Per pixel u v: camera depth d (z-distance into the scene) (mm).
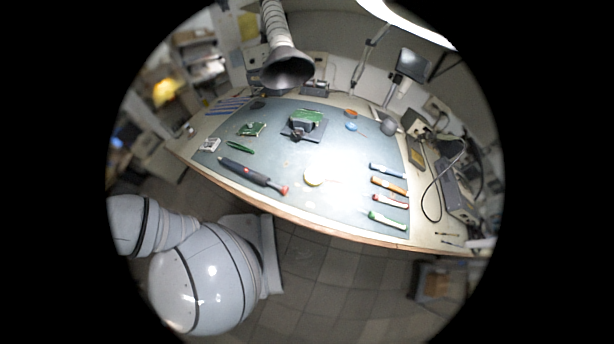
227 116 346
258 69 290
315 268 729
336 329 427
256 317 467
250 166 224
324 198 196
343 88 474
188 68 680
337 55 317
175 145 287
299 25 210
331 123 304
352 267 722
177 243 172
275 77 153
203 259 195
